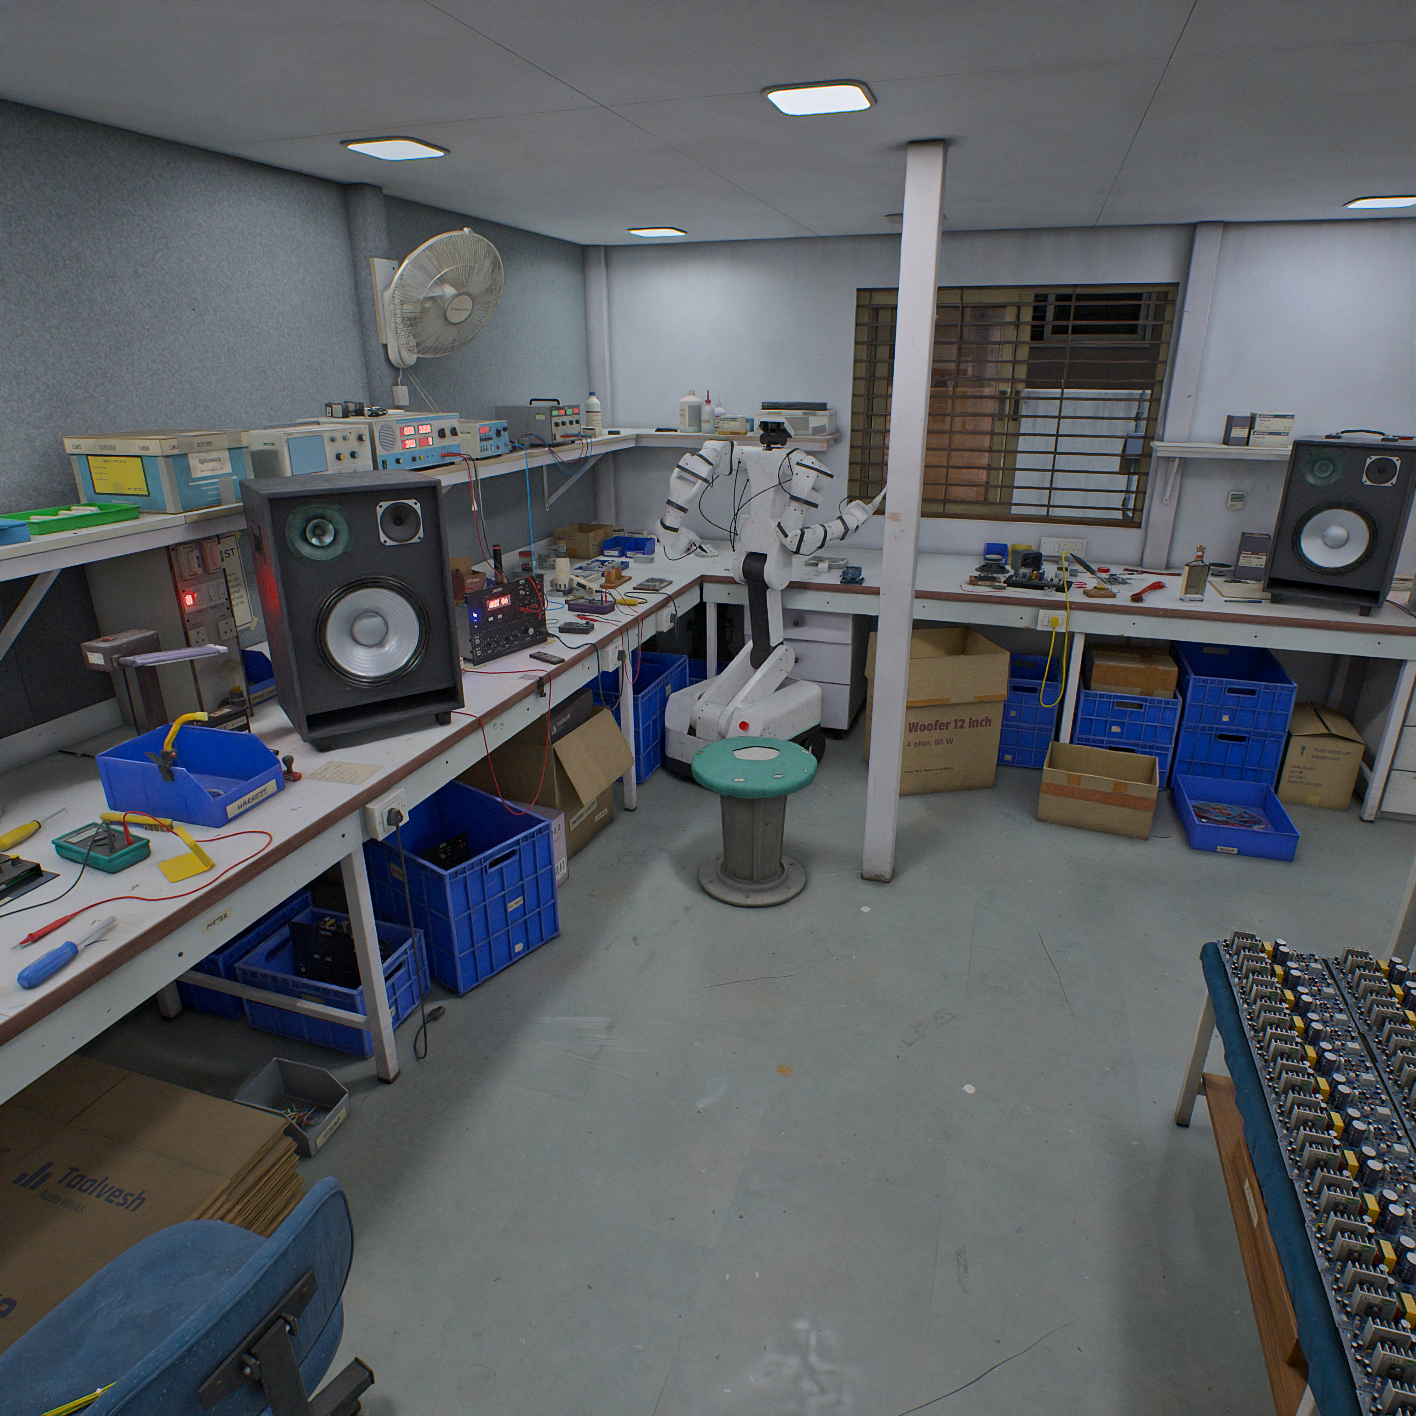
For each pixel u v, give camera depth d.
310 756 2.224
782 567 3.790
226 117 2.151
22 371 2.076
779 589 3.816
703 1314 1.747
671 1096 2.277
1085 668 4.095
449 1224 1.932
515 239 3.976
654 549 4.588
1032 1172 2.056
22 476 2.104
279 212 2.731
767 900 3.071
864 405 4.469
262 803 1.985
